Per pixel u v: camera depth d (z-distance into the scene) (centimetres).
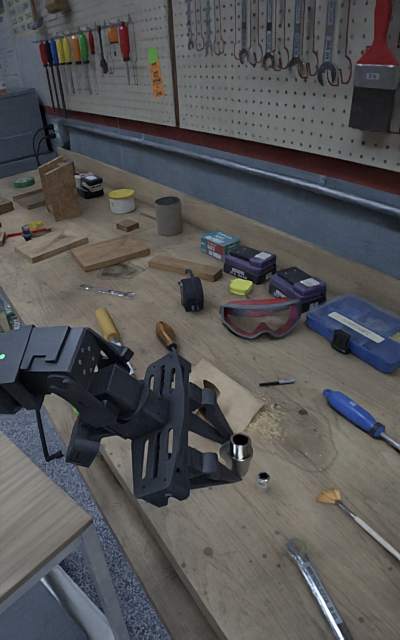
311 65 79.6
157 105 131.7
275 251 109.6
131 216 153.7
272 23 80.3
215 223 128.5
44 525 73.5
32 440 193.0
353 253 90.8
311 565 49.2
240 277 107.6
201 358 84.6
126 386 37.0
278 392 74.4
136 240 130.8
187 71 112.9
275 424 68.7
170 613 109.7
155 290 108.5
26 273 126.2
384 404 68.8
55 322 102.2
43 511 75.8
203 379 69.7
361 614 44.7
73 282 117.7
